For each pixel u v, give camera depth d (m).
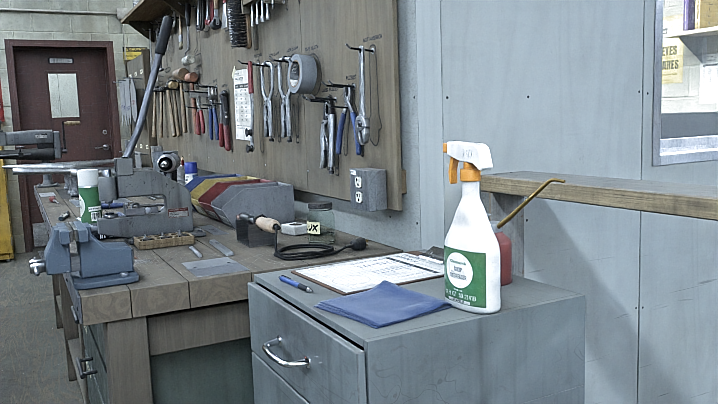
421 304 1.057
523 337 1.058
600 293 1.771
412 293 1.115
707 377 2.025
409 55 1.578
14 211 6.457
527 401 1.075
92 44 6.634
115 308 1.335
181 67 3.491
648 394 1.903
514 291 1.153
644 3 1.747
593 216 1.731
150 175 1.886
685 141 1.955
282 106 2.155
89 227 1.392
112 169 3.273
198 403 1.529
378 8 1.621
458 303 1.053
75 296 1.356
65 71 6.694
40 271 1.381
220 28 2.806
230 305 1.481
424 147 1.555
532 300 1.094
